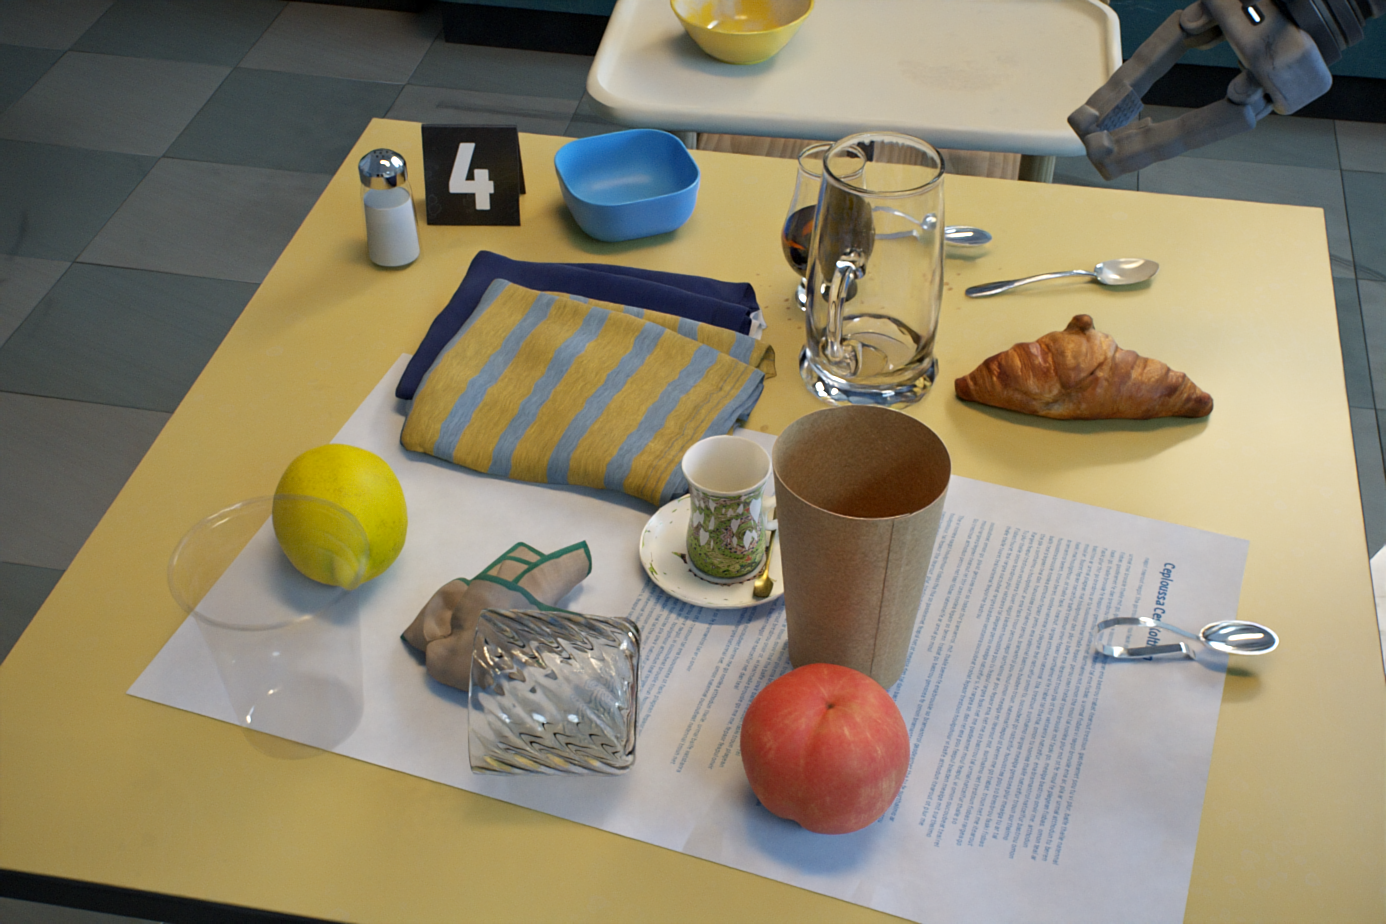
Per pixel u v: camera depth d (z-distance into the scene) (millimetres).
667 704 959
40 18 3213
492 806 908
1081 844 887
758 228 1320
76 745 942
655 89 1475
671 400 1120
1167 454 1118
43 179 2795
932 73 1490
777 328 1223
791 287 1261
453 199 1316
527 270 1225
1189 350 1201
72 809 910
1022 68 1495
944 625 1003
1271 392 1165
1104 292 1253
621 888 869
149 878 877
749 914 857
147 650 994
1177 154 1045
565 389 1129
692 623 1005
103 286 2571
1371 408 2339
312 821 902
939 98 1460
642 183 1355
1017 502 1083
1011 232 1313
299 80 3039
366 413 1153
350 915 859
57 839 896
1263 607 1014
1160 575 1033
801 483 942
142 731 949
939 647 990
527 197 1355
